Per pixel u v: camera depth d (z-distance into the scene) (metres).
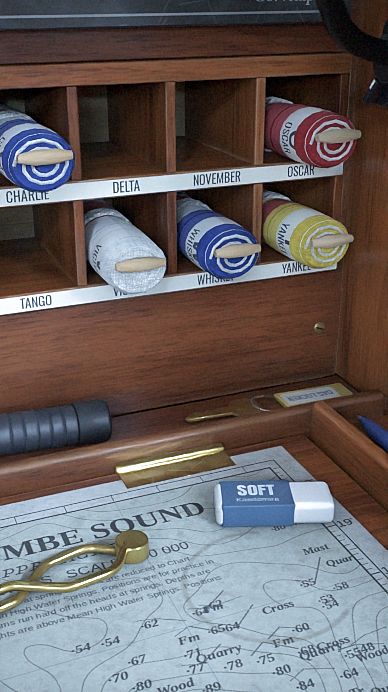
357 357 0.526
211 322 0.504
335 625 0.338
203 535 0.393
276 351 0.529
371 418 0.498
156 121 0.461
